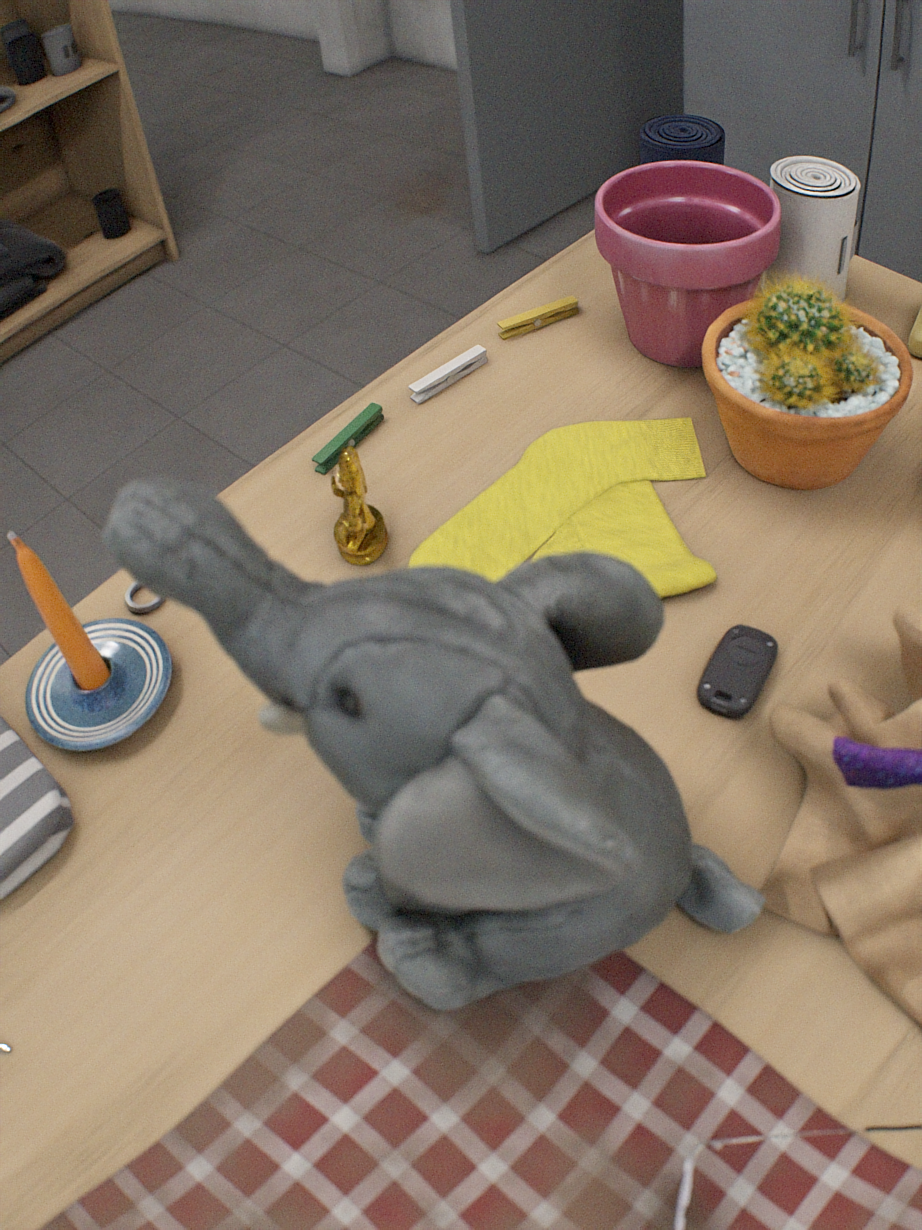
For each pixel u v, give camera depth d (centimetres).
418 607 39.2
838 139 188.4
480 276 241.3
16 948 54.6
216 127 316.8
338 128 304.4
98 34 212.9
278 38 370.2
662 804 47.1
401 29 329.8
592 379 80.8
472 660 38.5
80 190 274.3
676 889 48.3
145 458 211.1
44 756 62.9
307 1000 51.7
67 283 243.3
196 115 326.4
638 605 45.3
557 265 91.6
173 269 258.9
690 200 80.1
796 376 64.8
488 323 86.7
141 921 55.4
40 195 271.8
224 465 207.0
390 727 39.0
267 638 40.4
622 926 46.6
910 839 46.7
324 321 235.4
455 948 48.2
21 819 57.0
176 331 239.8
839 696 55.9
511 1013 50.5
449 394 81.1
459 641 38.8
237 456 208.3
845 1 165.1
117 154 245.0
